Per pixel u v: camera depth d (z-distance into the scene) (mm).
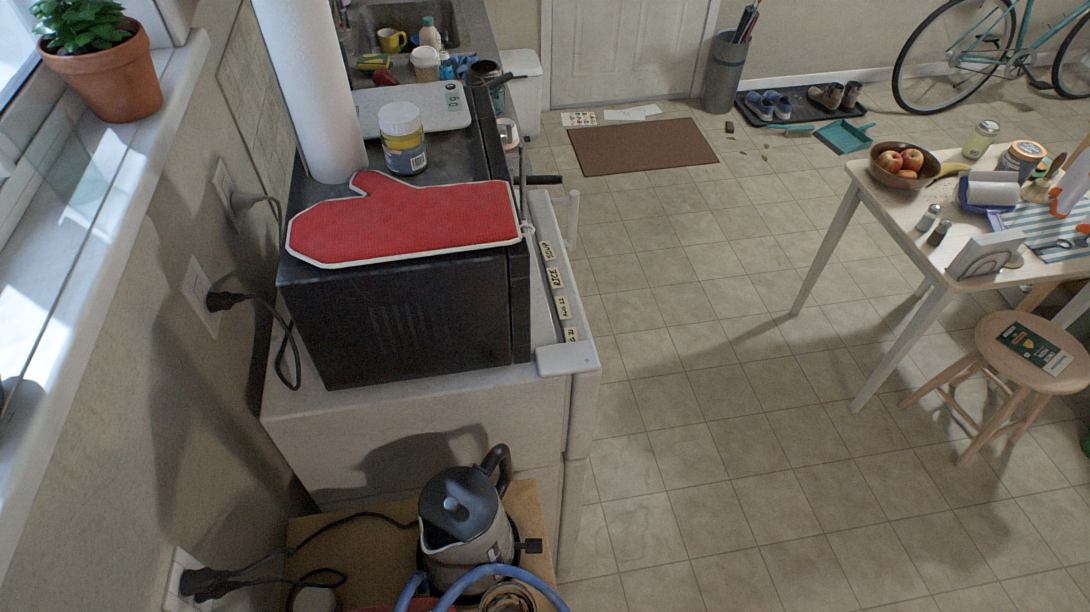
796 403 2237
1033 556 1871
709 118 3529
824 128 3443
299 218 792
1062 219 1803
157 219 777
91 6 677
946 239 1746
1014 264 1671
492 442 1090
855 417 2198
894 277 2671
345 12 2193
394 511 1084
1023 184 1887
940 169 1844
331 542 1047
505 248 814
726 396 2257
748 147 3334
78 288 575
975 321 2504
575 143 3344
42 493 514
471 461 1130
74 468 558
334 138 821
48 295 565
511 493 1107
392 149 847
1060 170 1969
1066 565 1854
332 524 1055
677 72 3539
